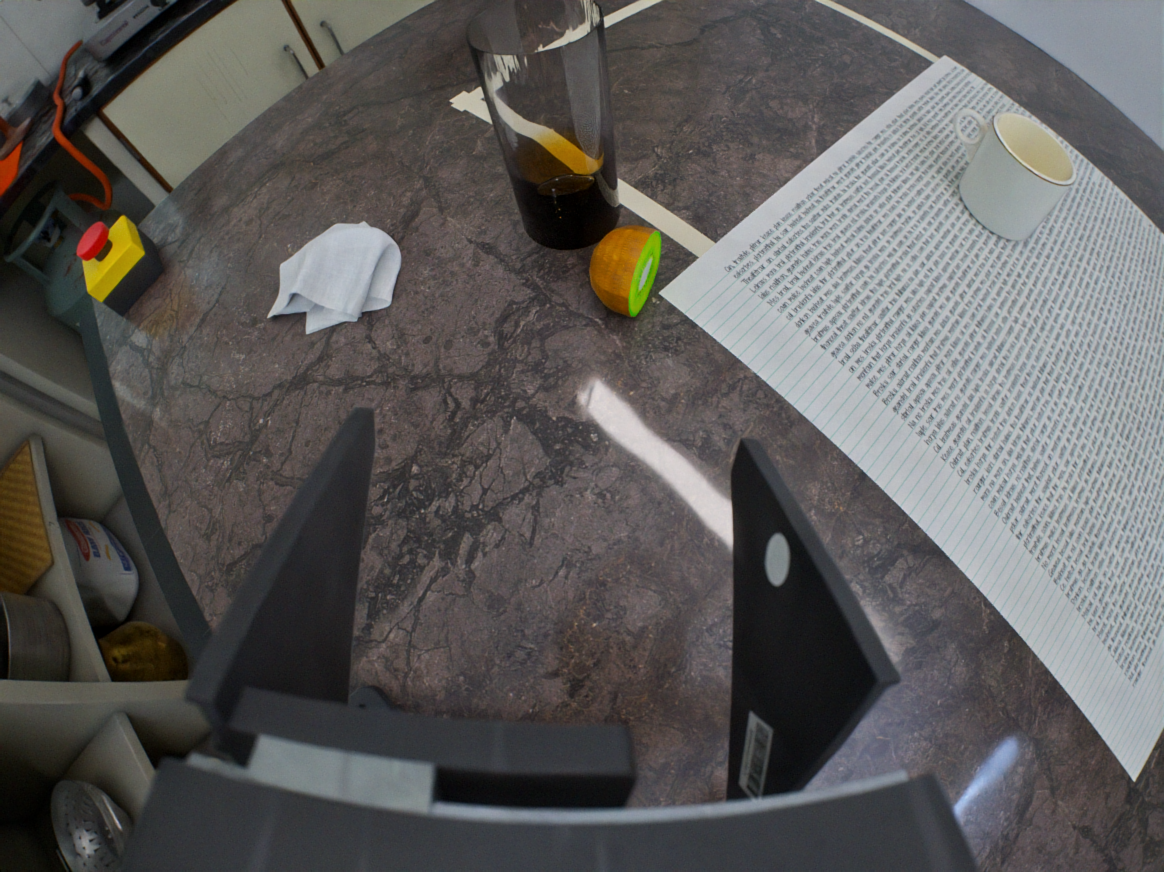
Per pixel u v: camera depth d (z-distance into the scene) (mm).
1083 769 204
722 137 387
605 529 301
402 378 347
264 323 381
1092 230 324
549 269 361
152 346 396
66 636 676
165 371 383
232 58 758
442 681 283
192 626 312
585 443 318
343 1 825
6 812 484
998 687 238
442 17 508
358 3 851
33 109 673
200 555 325
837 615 78
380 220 398
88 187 1062
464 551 306
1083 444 273
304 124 467
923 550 272
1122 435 268
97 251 361
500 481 317
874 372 310
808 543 93
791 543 97
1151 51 276
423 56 479
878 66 408
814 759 76
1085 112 376
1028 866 190
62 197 775
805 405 309
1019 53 415
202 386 371
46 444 910
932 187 352
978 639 250
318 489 90
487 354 345
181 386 375
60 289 856
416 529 313
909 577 269
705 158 380
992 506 272
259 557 73
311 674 84
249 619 62
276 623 70
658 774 254
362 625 298
